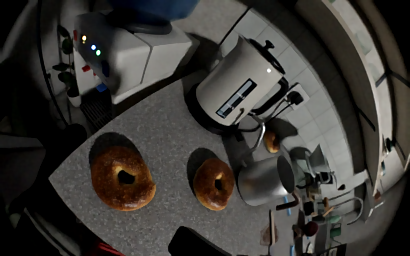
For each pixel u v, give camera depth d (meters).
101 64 0.196
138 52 0.199
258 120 0.242
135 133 0.218
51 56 0.437
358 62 0.111
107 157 0.145
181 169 0.231
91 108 0.456
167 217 0.170
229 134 0.359
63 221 0.371
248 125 0.445
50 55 0.421
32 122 0.305
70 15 0.345
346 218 0.486
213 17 0.364
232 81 0.239
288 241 0.254
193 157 0.259
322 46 0.242
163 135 0.248
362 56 0.088
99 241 0.386
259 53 0.191
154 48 0.228
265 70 0.203
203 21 0.387
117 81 0.211
